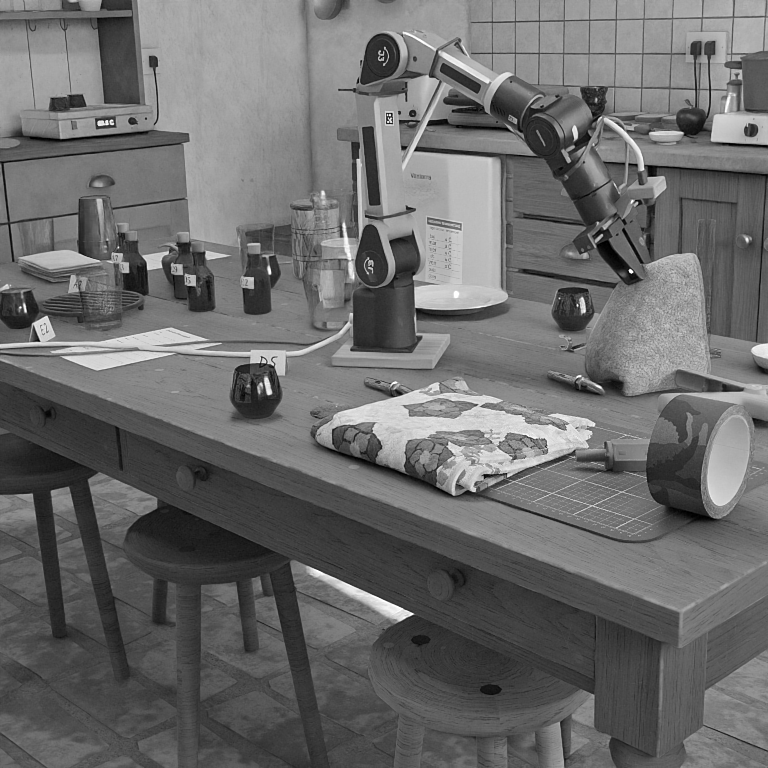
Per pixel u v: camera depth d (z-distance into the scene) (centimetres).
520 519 121.4
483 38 418.6
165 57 443.2
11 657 255.0
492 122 363.7
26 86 407.7
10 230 369.0
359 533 139.9
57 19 410.7
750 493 126.4
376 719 228.7
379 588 140.0
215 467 158.5
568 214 333.8
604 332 162.4
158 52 439.8
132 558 190.9
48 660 253.0
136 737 225.4
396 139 173.3
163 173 401.3
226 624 266.0
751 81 305.1
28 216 371.8
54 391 174.5
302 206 229.7
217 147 465.8
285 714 231.1
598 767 212.3
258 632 262.2
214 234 472.3
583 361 175.3
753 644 124.6
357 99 170.8
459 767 213.3
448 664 154.9
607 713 117.6
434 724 145.6
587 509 122.6
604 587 107.7
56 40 411.8
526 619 123.3
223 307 214.2
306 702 207.4
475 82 159.9
